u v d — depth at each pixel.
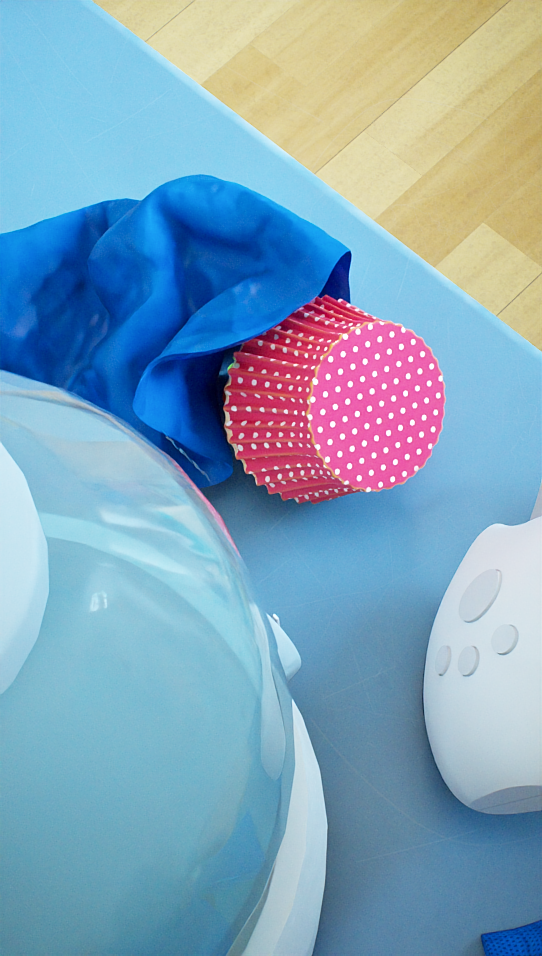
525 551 0.653
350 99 1.815
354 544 0.727
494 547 0.675
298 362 0.683
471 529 0.728
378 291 0.768
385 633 0.713
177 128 0.801
